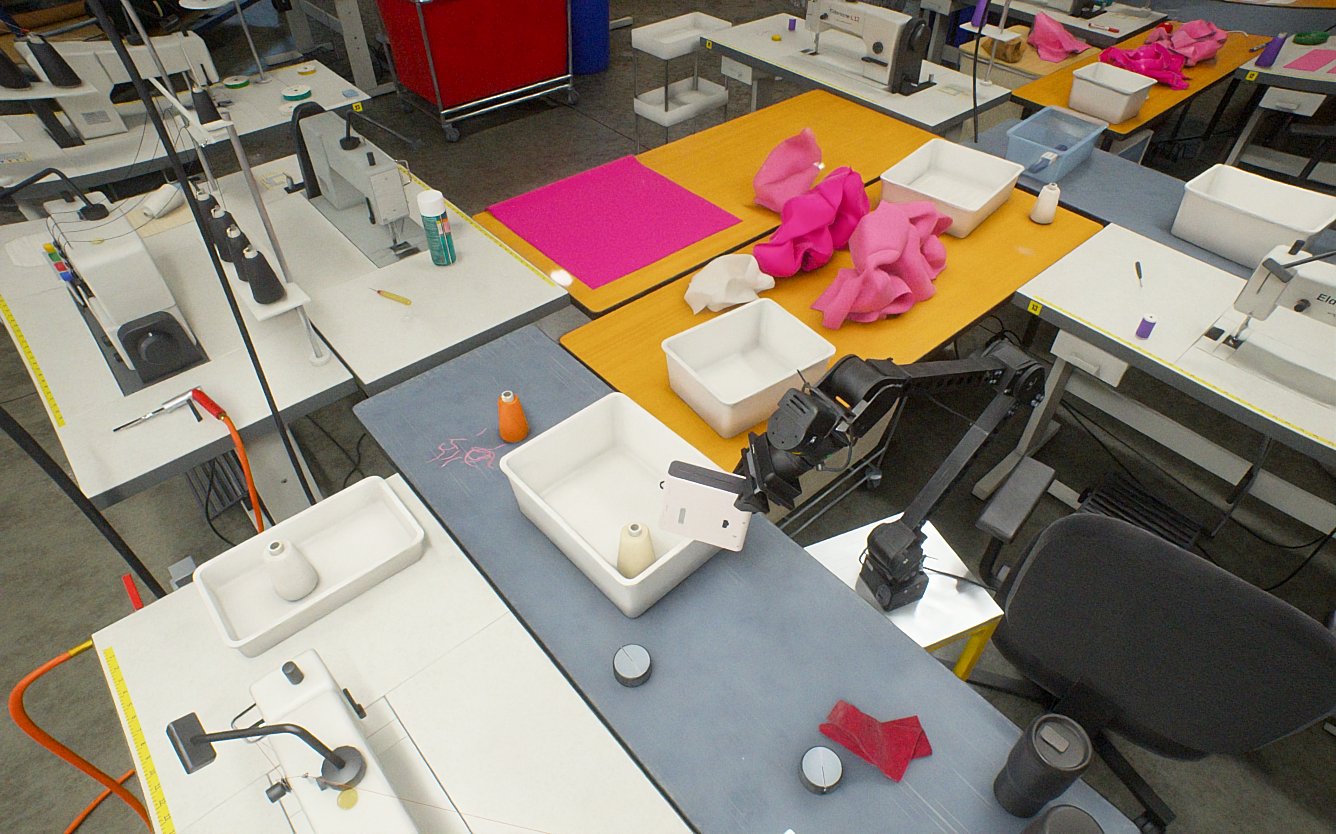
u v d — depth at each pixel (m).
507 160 4.076
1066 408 2.727
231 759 1.060
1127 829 1.031
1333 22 3.522
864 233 1.799
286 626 1.177
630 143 4.250
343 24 4.334
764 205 2.269
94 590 2.122
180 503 2.353
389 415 1.598
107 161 2.377
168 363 1.640
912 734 1.101
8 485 2.397
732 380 1.690
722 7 6.082
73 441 1.500
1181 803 1.757
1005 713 1.911
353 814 0.797
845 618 1.266
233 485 2.346
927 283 1.892
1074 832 0.784
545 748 1.084
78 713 1.875
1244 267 2.071
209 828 0.997
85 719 1.864
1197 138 4.458
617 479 1.473
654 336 1.807
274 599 1.246
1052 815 0.797
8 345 2.895
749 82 3.206
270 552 1.185
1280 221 1.955
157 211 2.099
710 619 1.260
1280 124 3.607
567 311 3.110
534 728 1.104
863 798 1.059
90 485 1.419
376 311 1.826
